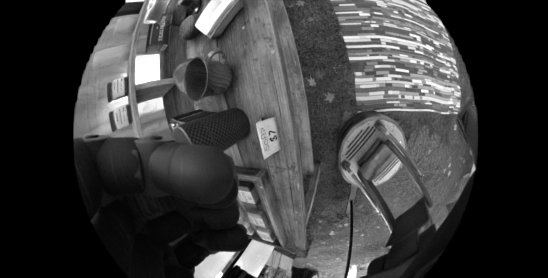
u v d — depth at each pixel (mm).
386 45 510
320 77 832
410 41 363
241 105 286
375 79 665
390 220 391
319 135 995
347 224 1200
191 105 362
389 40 476
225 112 253
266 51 219
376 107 734
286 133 268
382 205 469
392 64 552
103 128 173
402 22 311
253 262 873
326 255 1663
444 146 427
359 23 529
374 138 611
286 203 346
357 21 527
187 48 290
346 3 477
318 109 924
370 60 627
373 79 672
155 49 284
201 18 188
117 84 149
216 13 189
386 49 526
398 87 594
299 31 742
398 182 799
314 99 908
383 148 534
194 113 306
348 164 701
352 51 660
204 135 184
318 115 942
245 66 247
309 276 2183
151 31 204
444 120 384
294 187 312
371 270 144
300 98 741
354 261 1508
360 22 521
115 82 139
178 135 168
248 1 176
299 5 628
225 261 790
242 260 904
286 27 592
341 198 1106
